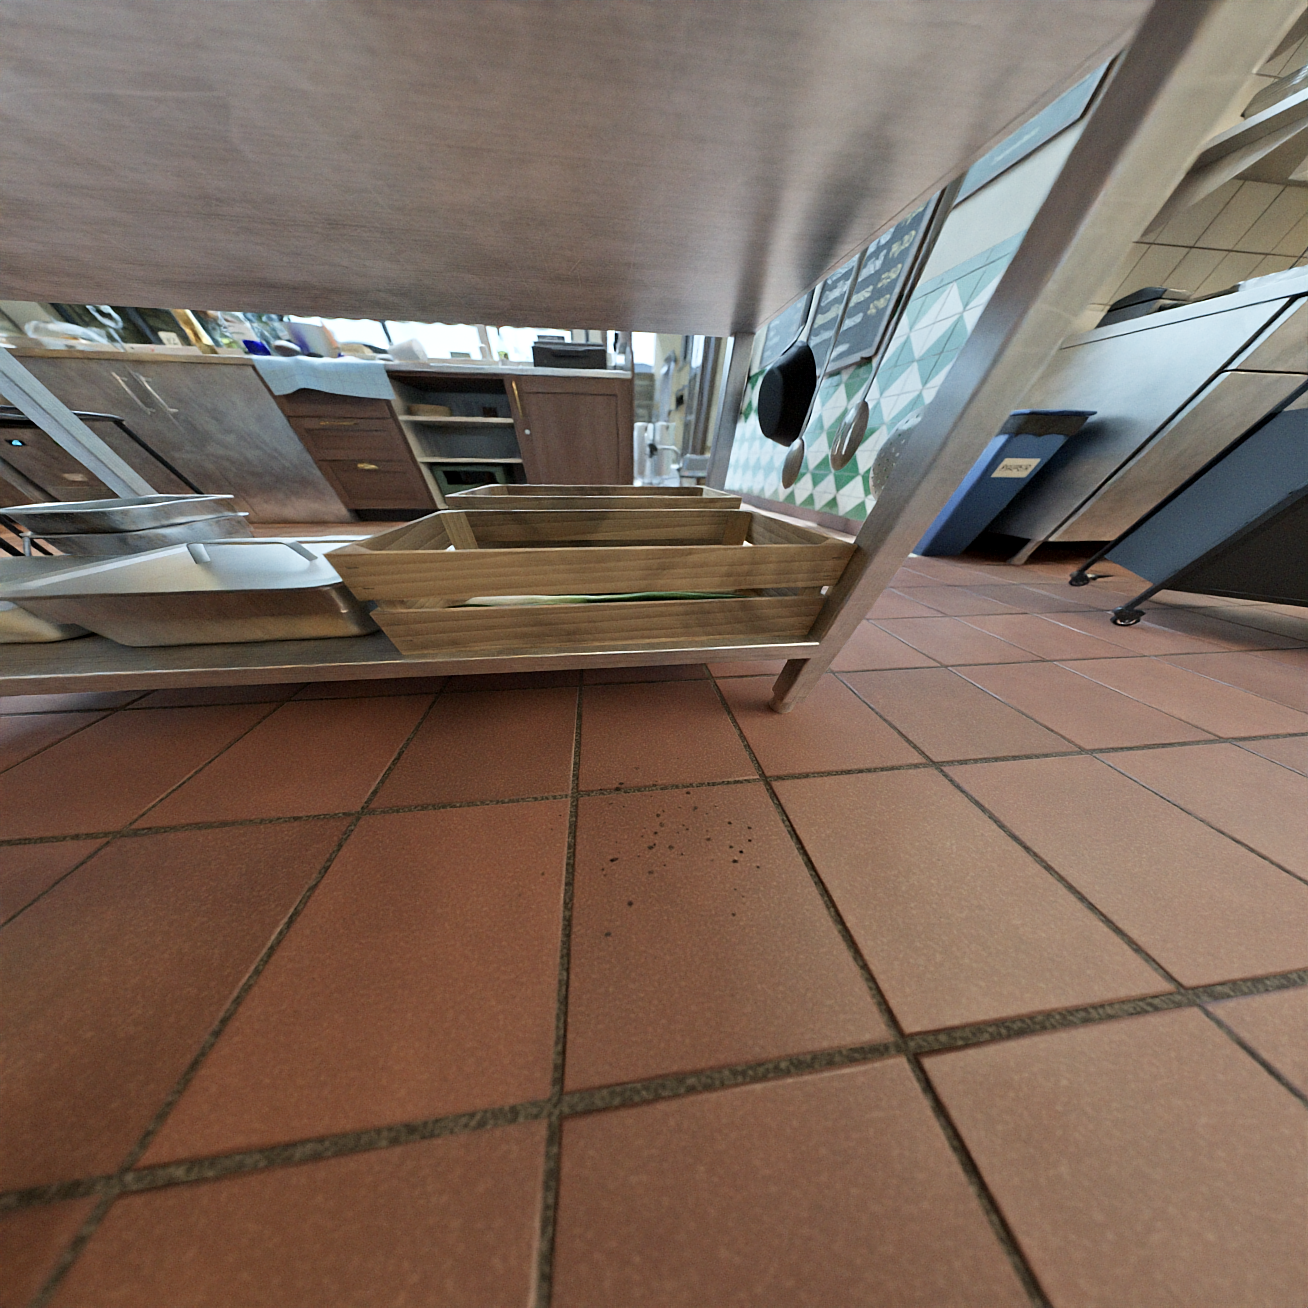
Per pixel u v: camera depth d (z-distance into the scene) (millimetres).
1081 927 291
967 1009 246
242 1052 224
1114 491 1071
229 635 364
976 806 394
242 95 200
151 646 367
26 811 372
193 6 160
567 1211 179
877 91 193
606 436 1734
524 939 279
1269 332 793
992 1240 173
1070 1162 193
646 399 7274
